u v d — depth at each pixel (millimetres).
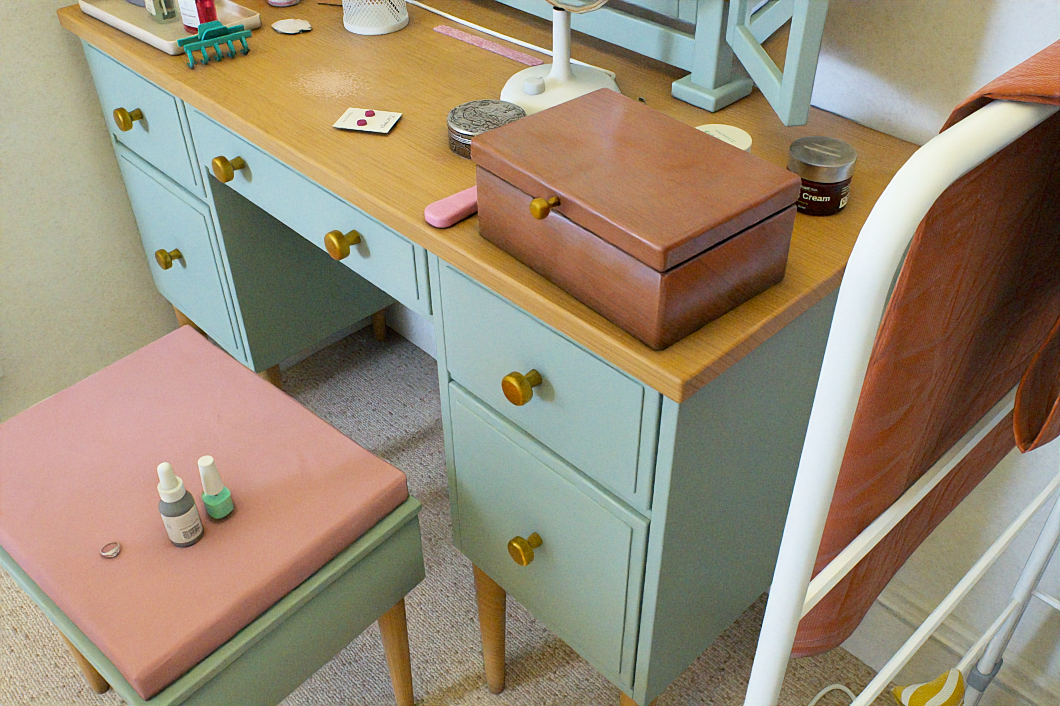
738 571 1014
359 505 1004
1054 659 1156
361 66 1139
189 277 1421
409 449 1720
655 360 716
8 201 1394
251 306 1354
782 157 959
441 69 1131
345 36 1212
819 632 544
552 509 942
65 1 1328
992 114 333
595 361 782
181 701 890
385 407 1806
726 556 967
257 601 929
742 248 728
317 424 1098
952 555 1199
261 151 1061
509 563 1066
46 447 1072
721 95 1032
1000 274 475
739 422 836
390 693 1349
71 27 1281
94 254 1524
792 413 917
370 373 1882
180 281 1459
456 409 1000
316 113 1043
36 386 1556
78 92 1395
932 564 1230
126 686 890
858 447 451
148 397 1135
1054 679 1169
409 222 875
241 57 1163
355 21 1210
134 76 1228
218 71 1131
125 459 1057
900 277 389
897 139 987
